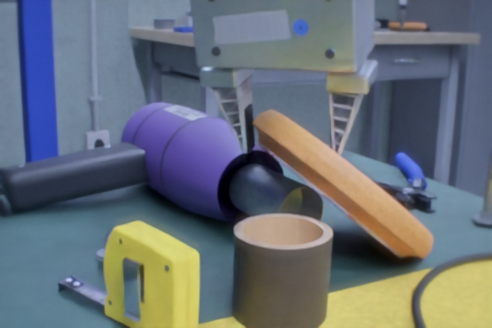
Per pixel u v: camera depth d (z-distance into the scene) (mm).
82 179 565
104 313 395
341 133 455
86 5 2429
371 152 3103
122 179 576
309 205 469
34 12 737
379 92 3029
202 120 546
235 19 405
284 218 398
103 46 2504
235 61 418
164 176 545
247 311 369
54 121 784
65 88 2482
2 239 509
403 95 3124
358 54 394
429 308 396
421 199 578
